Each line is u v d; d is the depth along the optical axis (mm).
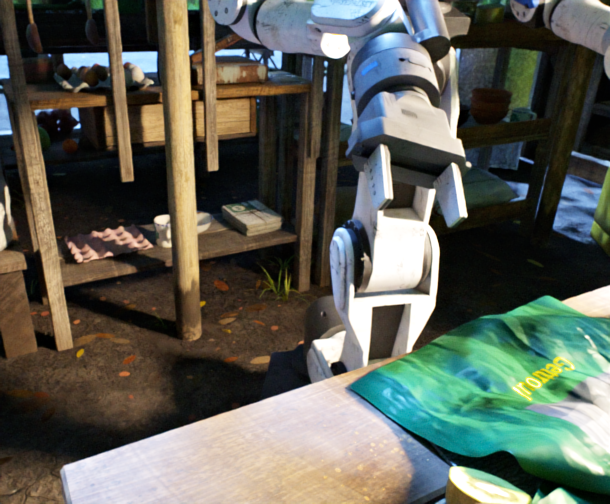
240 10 783
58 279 1736
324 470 435
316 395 513
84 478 420
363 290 1082
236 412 489
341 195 2396
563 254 2625
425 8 621
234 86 1798
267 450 451
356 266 1053
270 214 2193
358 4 623
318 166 2158
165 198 3102
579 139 3691
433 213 2575
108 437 1504
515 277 2408
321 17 653
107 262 1887
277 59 7887
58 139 3360
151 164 3637
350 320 1082
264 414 488
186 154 1631
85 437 1501
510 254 2612
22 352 1805
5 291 1702
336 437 467
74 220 2788
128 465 433
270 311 2096
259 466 436
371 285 1066
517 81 3520
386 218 1032
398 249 1042
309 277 2223
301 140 1988
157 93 1659
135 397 1648
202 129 1830
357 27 620
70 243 1948
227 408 1620
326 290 2248
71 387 1678
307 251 2166
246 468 434
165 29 1479
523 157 4091
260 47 4105
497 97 2579
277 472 432
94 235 2027
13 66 1433
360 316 1085
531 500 382
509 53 2720
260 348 1886
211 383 1717
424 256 1063
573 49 2430
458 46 2124
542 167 2644
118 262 1890
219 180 3403
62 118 3399
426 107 571
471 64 3538
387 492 418
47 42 2982
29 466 1408
